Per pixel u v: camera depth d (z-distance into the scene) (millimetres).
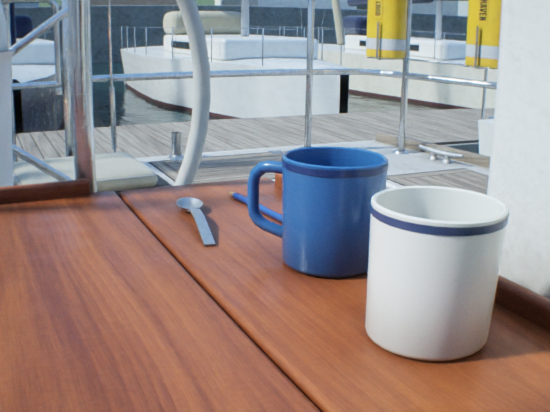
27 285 469
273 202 706
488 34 1937
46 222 619
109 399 328
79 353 374
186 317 428
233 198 718
